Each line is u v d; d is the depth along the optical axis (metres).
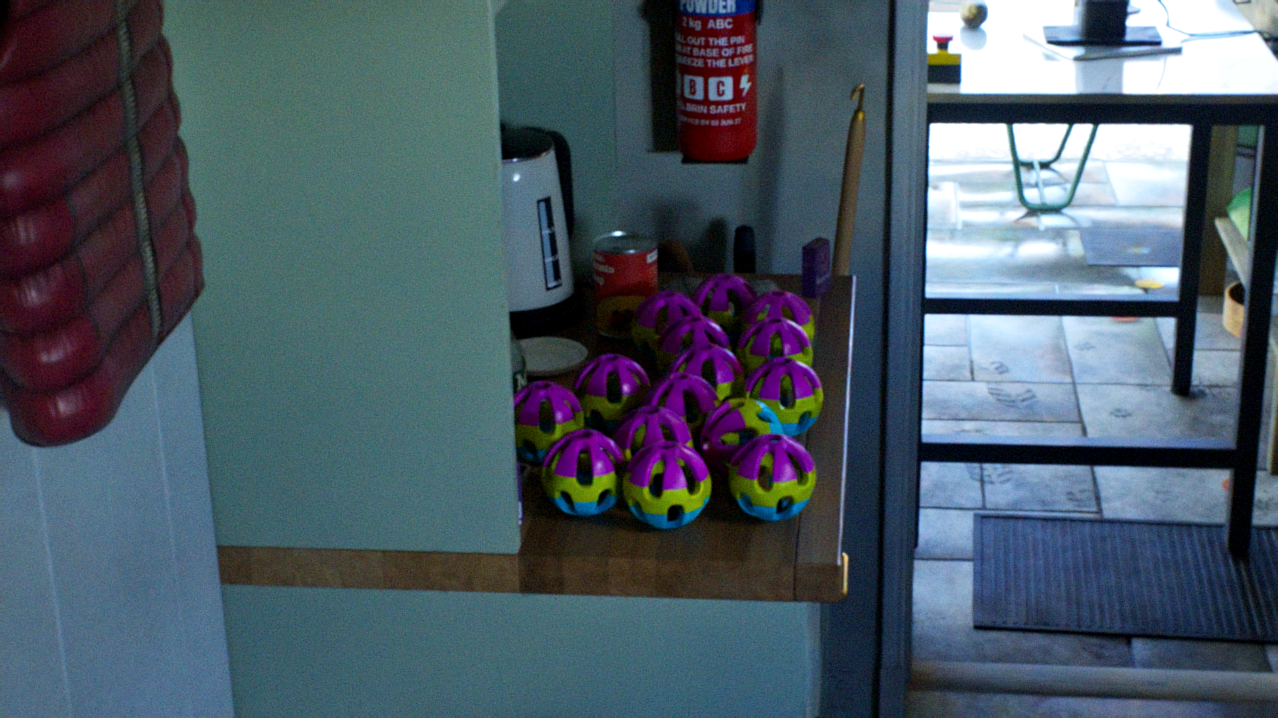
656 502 1.966
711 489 2.089
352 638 2.017
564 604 1.977
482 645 2.003
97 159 1.441
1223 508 4.085
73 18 1.383
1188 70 3.715
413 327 1.891
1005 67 3.769
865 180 2.950
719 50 2.787
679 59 2.824
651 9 2.896
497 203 1.838
